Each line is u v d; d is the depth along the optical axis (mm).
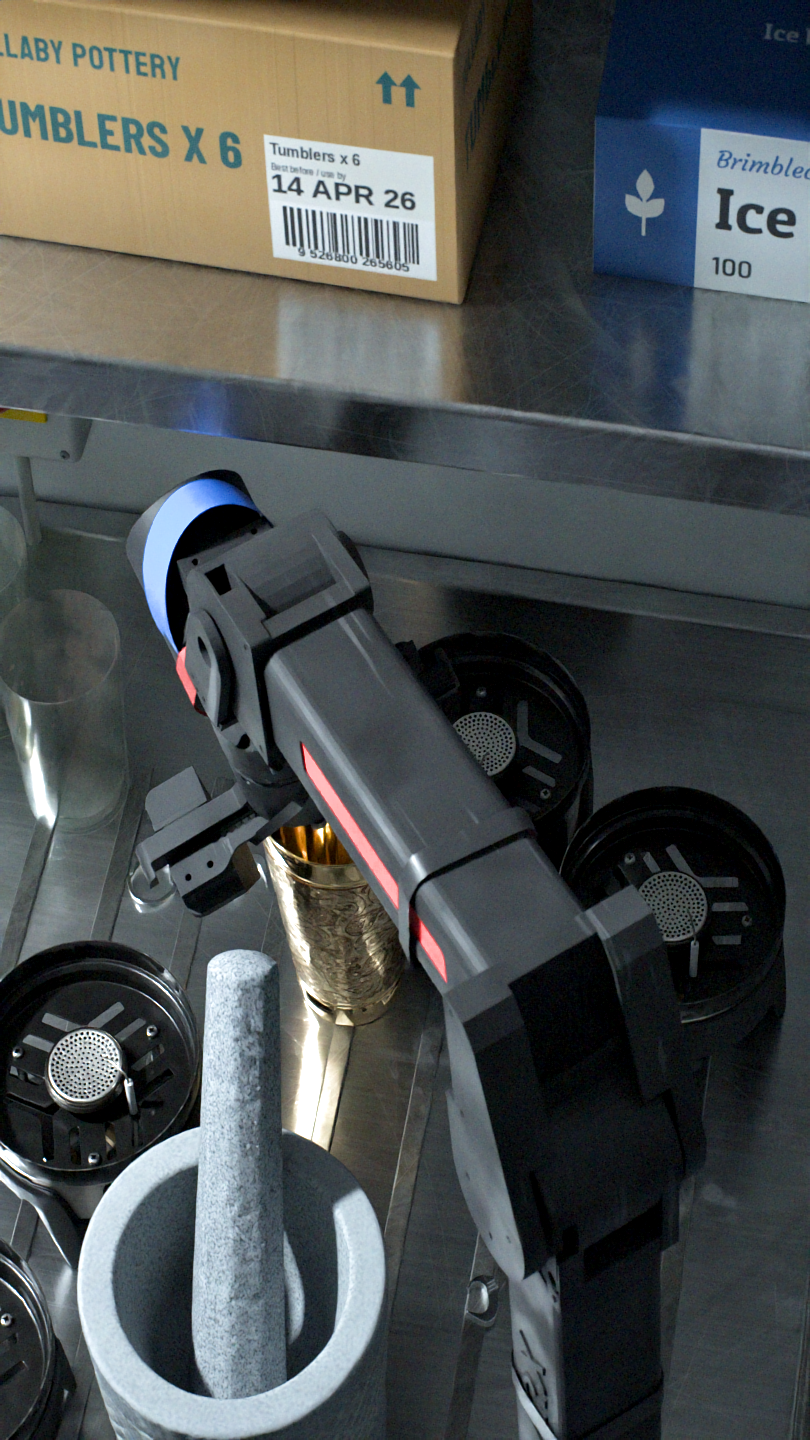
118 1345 1365
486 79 1278
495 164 1334
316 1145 1425
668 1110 1135
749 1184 1578
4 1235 1575
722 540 1700
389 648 1219
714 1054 1625
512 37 1337
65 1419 1511
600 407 1259
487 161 1314
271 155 1257
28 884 1701
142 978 1587
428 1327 1537
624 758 1740
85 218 1309
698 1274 1549
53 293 1309
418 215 1263
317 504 1747
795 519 1677
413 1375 1522
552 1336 1187
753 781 1728
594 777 1733
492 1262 1555
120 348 1289
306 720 1201
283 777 1347
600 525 1712
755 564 1708
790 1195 1573
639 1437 1259
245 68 1229
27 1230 1574
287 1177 1422
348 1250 1392
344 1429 1385
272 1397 1349
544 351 1279
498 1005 1089
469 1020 1086
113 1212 1405
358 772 1176
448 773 1171
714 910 1675
